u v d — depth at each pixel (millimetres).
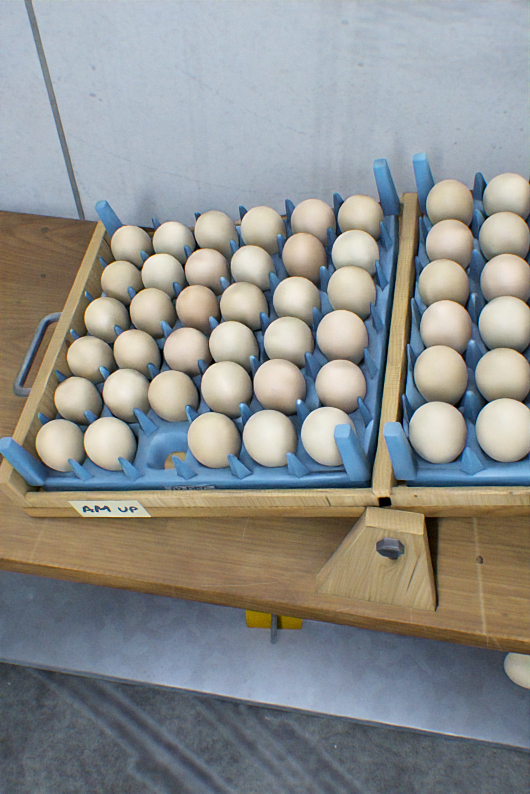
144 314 804
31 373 919
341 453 633
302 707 1163
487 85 864
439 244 739
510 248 723
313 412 665
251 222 826
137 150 1011
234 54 884
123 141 1004
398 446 611
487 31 817
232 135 970
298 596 773
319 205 812
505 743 1135
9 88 968
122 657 1204
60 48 914
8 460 734
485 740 1138
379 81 881
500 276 689
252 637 1219
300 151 972
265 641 1216
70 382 775
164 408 737
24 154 1047
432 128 917
